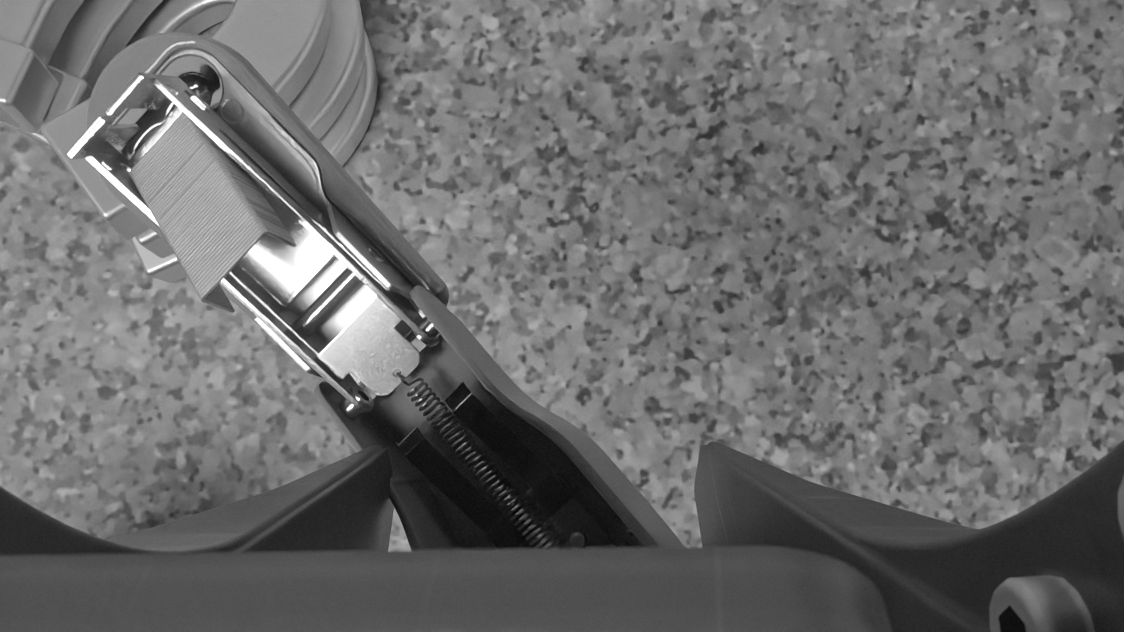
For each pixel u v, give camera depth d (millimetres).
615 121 377
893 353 375
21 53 294
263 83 161
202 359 365
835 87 381
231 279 152
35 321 363
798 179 378
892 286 377
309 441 364
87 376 363
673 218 375
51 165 367
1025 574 56
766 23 381
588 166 375
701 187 376
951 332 377
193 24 360
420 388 162
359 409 154
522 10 378
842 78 381
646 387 371
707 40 380
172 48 160
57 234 365
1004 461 374
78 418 362
